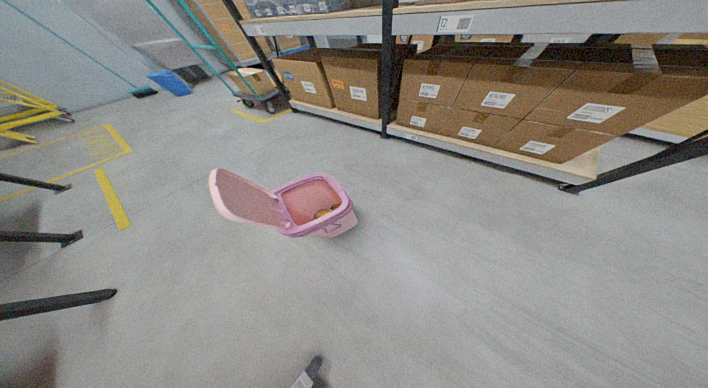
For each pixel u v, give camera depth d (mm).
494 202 643
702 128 668
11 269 622
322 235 482
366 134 1033
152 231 683
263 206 317
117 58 1751
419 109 716
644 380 341
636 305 417
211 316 474
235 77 1151
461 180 729
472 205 642
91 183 931
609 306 420
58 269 607
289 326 445
